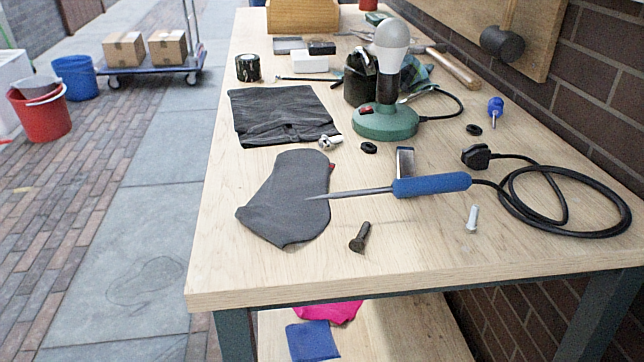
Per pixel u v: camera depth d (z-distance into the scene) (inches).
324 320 46.54
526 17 31.68
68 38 173.70
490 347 42.38
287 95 34.97
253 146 28.19
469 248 19.87
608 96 25.31
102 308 56.81
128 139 98.13
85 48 161.31
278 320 47.31
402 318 47.46
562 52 28.97
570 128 28.73
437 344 44.63
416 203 22.89
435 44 45.70
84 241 68.21
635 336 24.63
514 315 37.50
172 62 124.01
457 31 43.22
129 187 81.56
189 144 95.90
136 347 51.77
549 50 29.70
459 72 38.32
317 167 25.52
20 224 71.96
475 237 20.53
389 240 20.37
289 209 21.99
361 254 19.56
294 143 28.73
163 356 50.72
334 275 18.46
